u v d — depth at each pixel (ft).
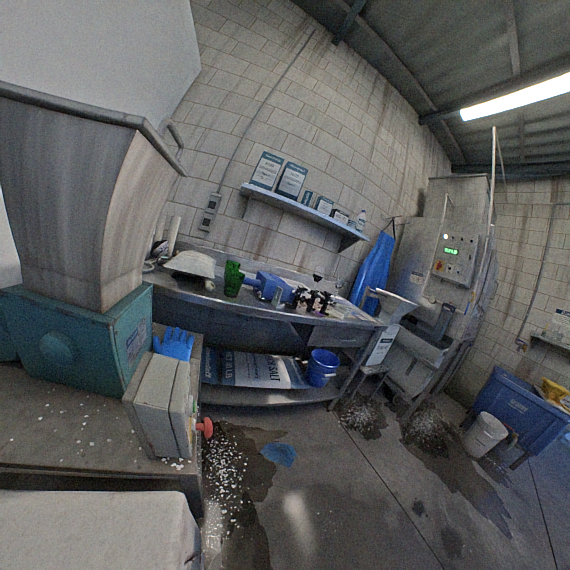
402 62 2.588
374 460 2.383
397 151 4.762
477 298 2.910
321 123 3.618
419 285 4.683
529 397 1.843
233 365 3.355
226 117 2.764
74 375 0.449
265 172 3.111
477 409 3.014
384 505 1.347
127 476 0.470
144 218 0.818
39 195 0.242
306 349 5.557
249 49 2.065
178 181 2.914
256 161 3.457
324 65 2.849
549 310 2.468
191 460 0.545
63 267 0.390
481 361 4.460
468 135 3.937
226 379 2.954
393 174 4.962
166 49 0.956
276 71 2.588
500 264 4.502
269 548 0.725
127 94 0.960
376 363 4.356
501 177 4.426
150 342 1.209
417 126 4.782
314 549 0.767
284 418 3.365
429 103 3.612
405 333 4.947
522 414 1.833
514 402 2.136
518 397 2.097
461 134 4.111
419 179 5.530
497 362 3.798
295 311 2.593
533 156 2.469
